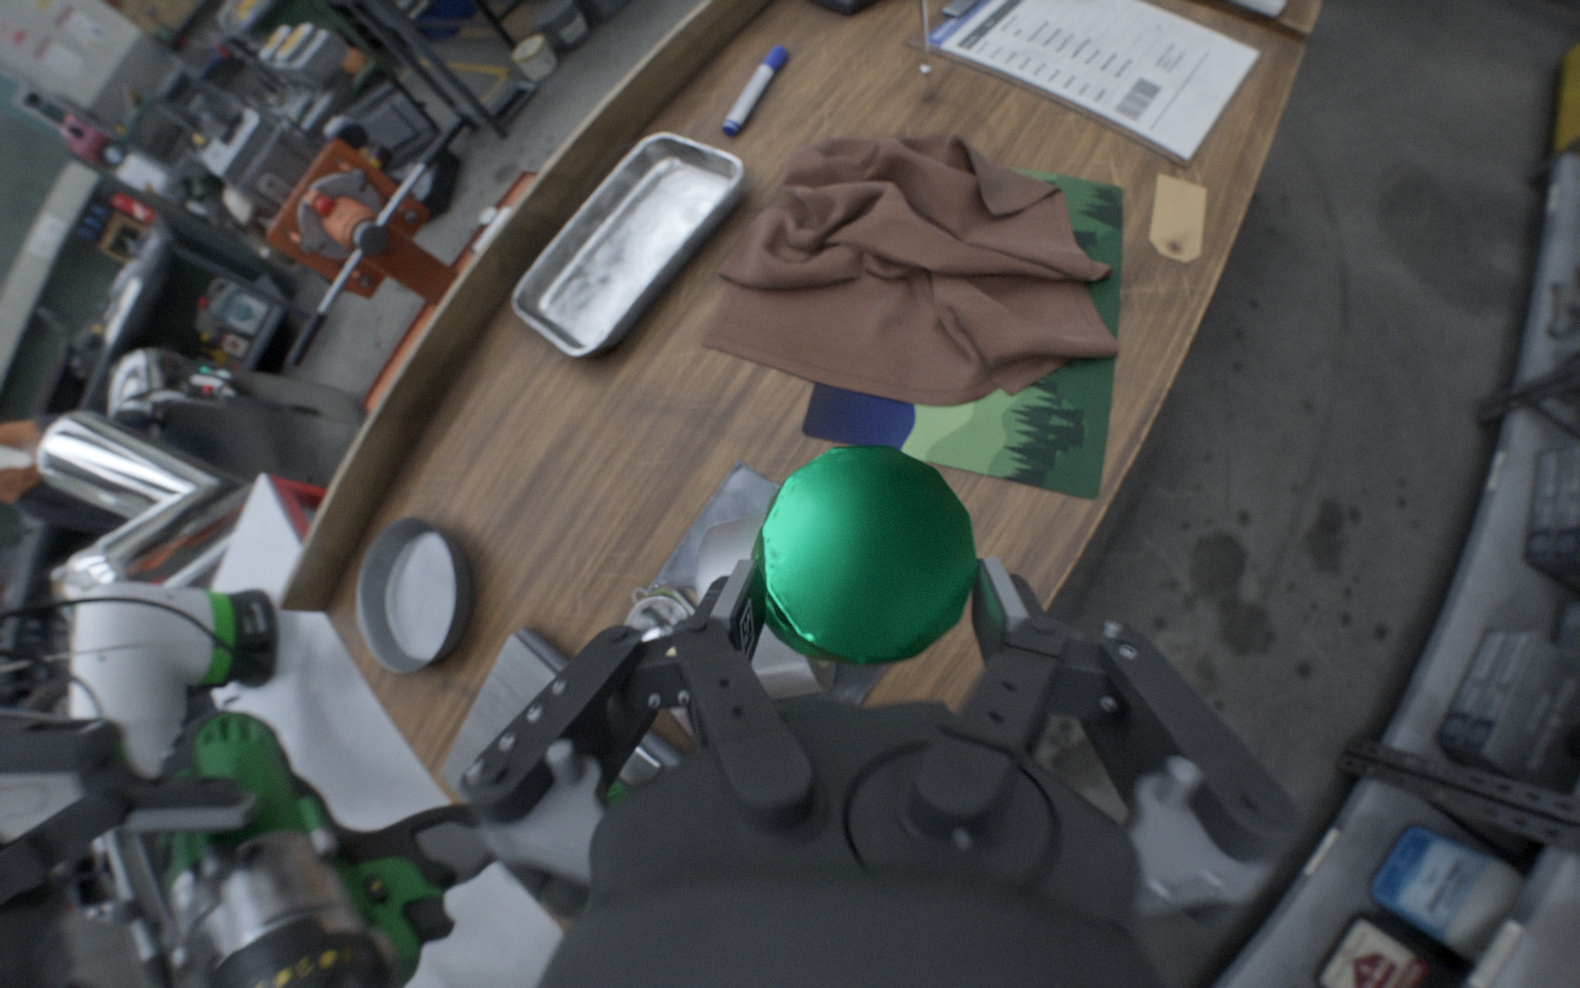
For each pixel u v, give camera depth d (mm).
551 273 513
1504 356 827
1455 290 896
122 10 3413
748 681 99
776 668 282
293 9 2017
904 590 145
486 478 497
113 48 3558
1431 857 587
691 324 464
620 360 478
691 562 419
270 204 822
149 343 1882
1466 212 903
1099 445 349
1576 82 729
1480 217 887
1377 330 964
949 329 378
